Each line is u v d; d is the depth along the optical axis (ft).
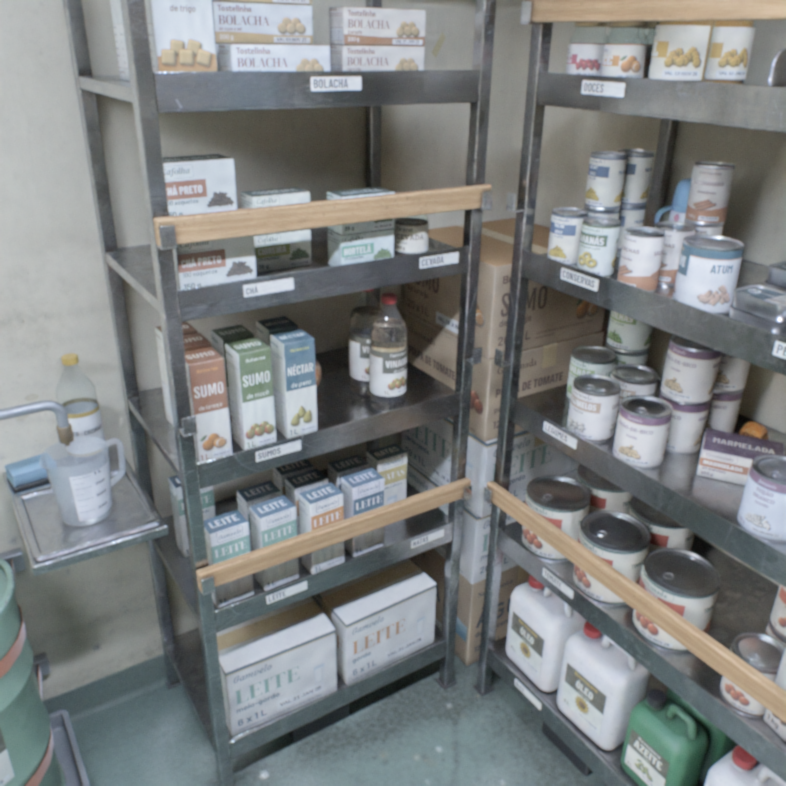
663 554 5.321
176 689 7.045
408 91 4.609
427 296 6.498
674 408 5.046
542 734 6.660
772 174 5.131
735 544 4.284
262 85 4.111
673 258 4.733
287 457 5.135
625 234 4.606
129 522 5.009
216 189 4.600
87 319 5.504
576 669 5.950
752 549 4.195
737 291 4.108
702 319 4.142
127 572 6.481
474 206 5.107
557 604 6.341
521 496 6.790
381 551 5.983
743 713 4.658
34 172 4.965
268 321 5.312
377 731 6.657
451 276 6.133
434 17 6.124
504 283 5.742
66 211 5.158
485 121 4.990
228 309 4.492
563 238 5.083
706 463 4.843
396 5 5.907
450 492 6.043
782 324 3.906
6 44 4.625
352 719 6.770
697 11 3.681
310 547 5.440
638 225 5.359
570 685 6.058
